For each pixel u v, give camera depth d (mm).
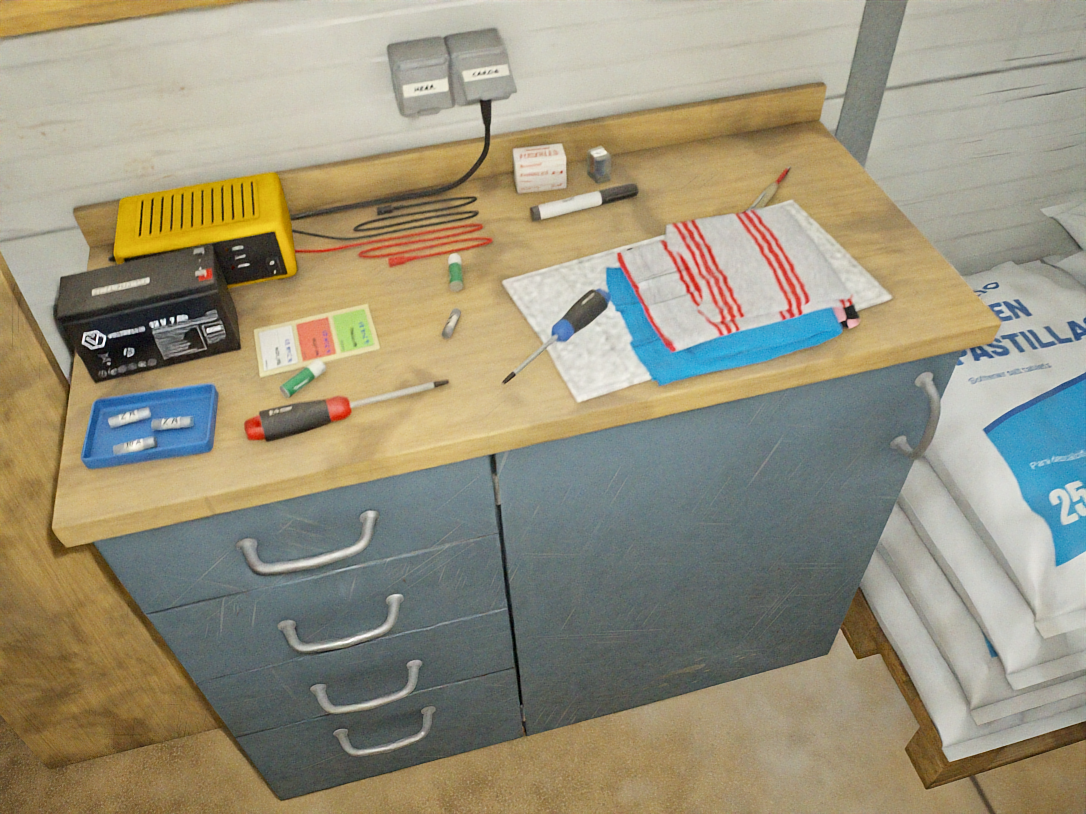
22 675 1379
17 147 981
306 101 1030
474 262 1029
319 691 1161
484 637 1187
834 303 921
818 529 1209
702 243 982
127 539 869
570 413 869
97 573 1285
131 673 1439
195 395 895
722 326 904
